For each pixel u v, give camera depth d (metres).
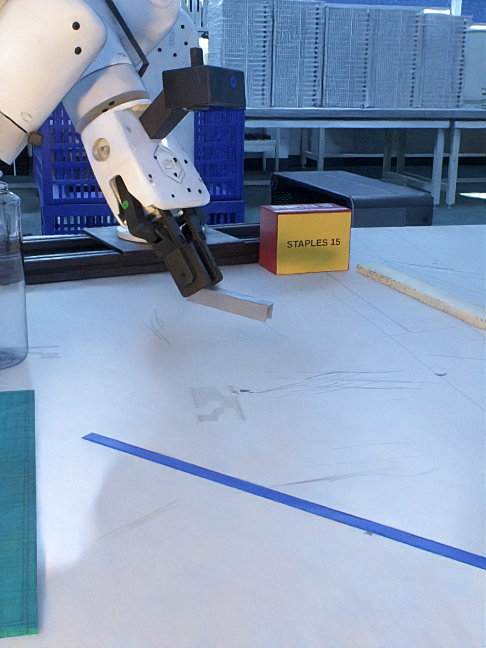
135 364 0.822
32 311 0.992
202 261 0.800
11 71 0.633
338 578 0.483
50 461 0.619
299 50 6.082
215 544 0.515
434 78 6.348
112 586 0.472
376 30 6.181
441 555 0.508
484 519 0.550
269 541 0.520
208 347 0.876
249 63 6.015
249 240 1.261
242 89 0.774
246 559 0.500
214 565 0.494
